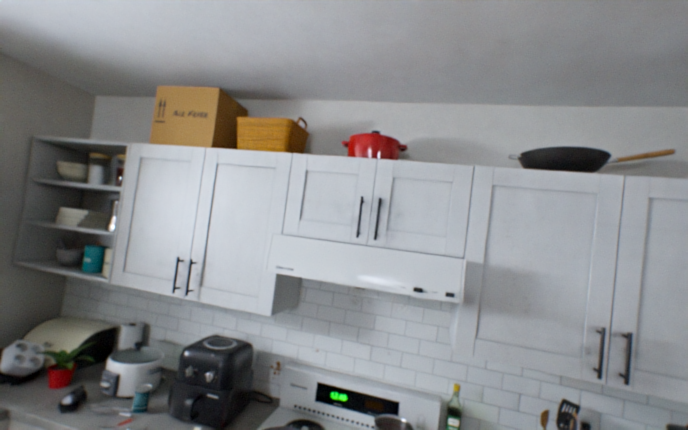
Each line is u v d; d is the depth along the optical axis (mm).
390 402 1598
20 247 1959
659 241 1193
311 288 1829
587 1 954
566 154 1295
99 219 1977
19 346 1720
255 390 1869
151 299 2081
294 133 1668
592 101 1509
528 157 1402
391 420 1532
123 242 1765
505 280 1306
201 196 1665
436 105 1738
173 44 1482
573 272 1251
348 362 1751
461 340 1323
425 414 1557
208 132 1701
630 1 941
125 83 2019
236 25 1278
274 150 1642
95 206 2227
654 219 1201
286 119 1615
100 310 2172
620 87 1371
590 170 1331
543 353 1250
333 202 1502
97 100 2311
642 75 1274
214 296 1609
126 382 1626
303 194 1540
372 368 1719
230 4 1159
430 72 1437
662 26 1022
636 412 1436
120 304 2137
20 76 1910
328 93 1788
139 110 2216
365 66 1458
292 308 1848
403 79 1529
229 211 1629
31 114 1974
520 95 1535
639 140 1506
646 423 1426
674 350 1163
